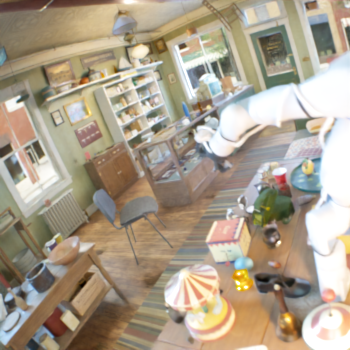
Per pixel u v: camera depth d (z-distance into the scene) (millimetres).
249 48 5628
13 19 1829
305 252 1064
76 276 1916
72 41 3759
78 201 4364
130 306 2217
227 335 839
